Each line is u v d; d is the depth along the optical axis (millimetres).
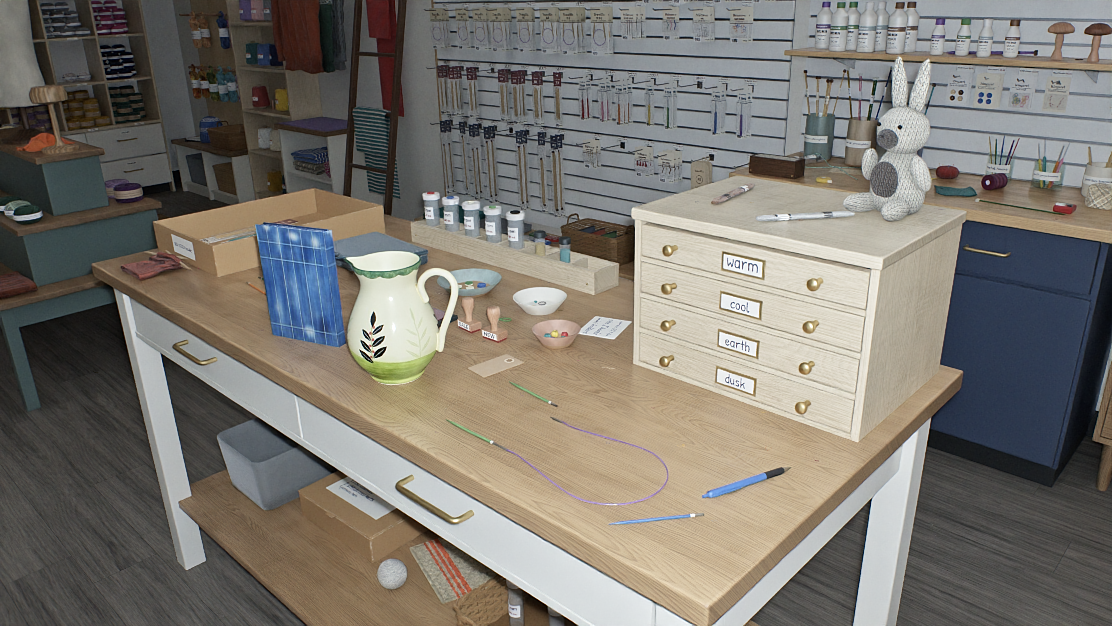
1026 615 2066
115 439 3013
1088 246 2274
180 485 2237
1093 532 2368
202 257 1922
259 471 2129
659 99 3716
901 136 1177
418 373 1359
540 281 1811
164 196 6718
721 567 909
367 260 1349
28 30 3430
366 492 2131
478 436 1184
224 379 1717
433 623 1789
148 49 6465
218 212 2202
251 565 1984
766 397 1234
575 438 1178
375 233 2074
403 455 1201
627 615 1011
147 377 2100
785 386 1205
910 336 1202
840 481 1060
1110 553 2279
